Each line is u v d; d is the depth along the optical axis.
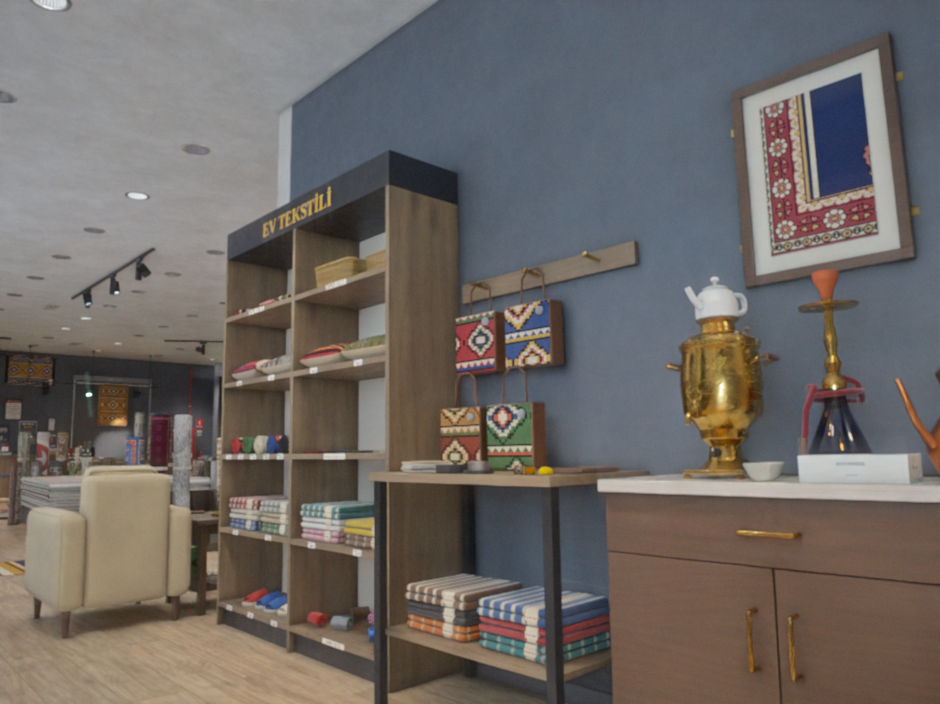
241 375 3.745
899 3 1.852
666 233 2.325
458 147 3.132
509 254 2.847
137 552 3.600
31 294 9.228
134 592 3.570
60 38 3.552
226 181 5.515
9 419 13.954
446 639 2.343
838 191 1.924
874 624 1.430
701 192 2.243
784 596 1.568
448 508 2.872
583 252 2.438
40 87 4.026
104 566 3.486
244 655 3.085
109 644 3.271
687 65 2.315
